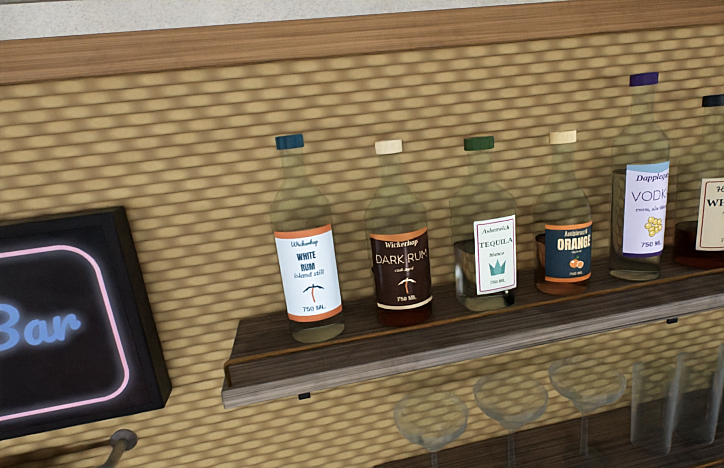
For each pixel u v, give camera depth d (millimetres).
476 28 632
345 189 665
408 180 680
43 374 597
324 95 626
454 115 669
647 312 579
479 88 666
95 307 589
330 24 594
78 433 679
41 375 597
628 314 574
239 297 674
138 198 613
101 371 611
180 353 678
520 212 730
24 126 566
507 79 671
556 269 624
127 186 606
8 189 580
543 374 820
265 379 509
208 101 599
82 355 601
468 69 656
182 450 719
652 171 608
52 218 560
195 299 662
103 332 599
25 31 564
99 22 577
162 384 648
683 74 724
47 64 544
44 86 559
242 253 659
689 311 592
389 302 582
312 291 552
